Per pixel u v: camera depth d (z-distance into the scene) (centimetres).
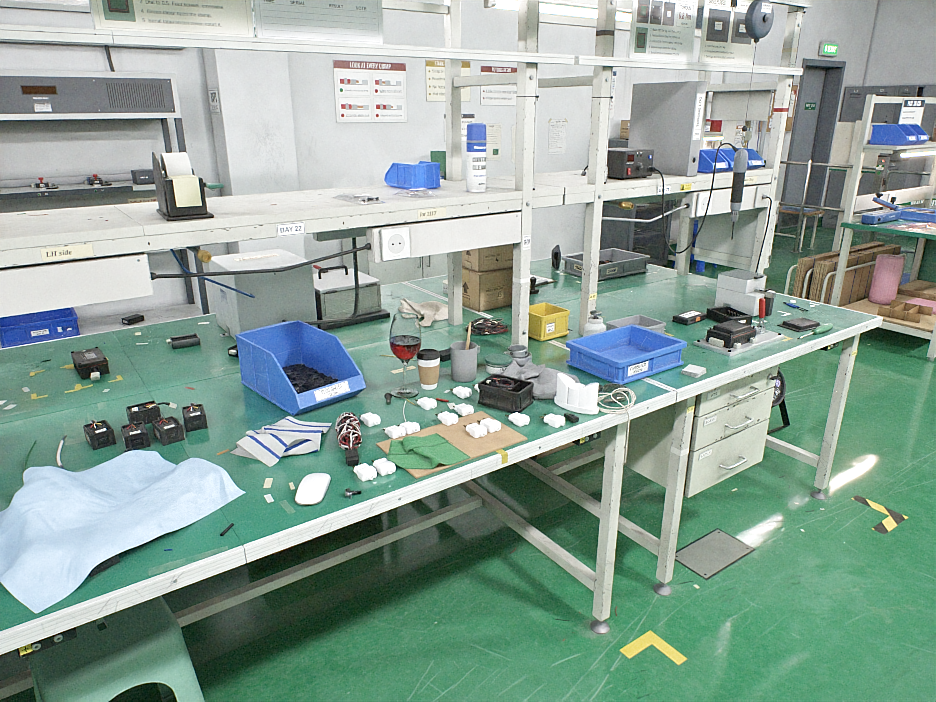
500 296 258.0
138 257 138.7
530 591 222.7
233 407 173.7
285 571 207.6
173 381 190.3
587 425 163.4
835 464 301.1
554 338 224.8
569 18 231.2
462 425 161.9
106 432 152.7
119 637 143.1
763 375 218.0
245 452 150.3
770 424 339.6
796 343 218.6
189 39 130.8
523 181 191.8
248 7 136.3
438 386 186.0
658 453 218.9
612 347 211.0
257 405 174.8
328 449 151.7
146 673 142.1
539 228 614.7
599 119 202.1
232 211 157.0
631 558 238.8
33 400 178.1
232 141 413.1
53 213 155.6
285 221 154.8
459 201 181.2
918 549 242.6
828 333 228.2
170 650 144.7
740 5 222.3
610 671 190.8
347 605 216.8
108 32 122.8
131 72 357.4
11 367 201.3
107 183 385.9
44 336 374.9
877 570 231.8
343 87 470.7
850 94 839.7
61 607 103.6
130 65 393.4
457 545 246.5
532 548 244.6
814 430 333.0
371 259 172.0
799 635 203.4
